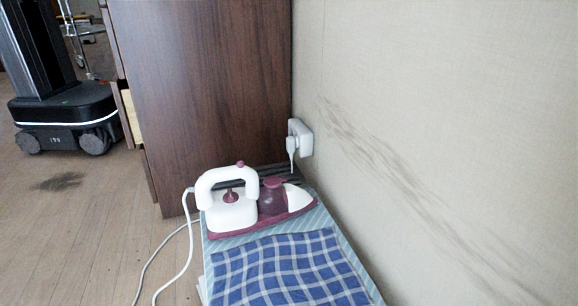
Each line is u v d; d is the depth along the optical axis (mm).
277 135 1002
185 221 1007
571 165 251
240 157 997
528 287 302
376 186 553
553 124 259
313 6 708
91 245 918
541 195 277
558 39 247
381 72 488
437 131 389
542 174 274
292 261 602
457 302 399
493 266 338
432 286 443
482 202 340
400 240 505
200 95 868
